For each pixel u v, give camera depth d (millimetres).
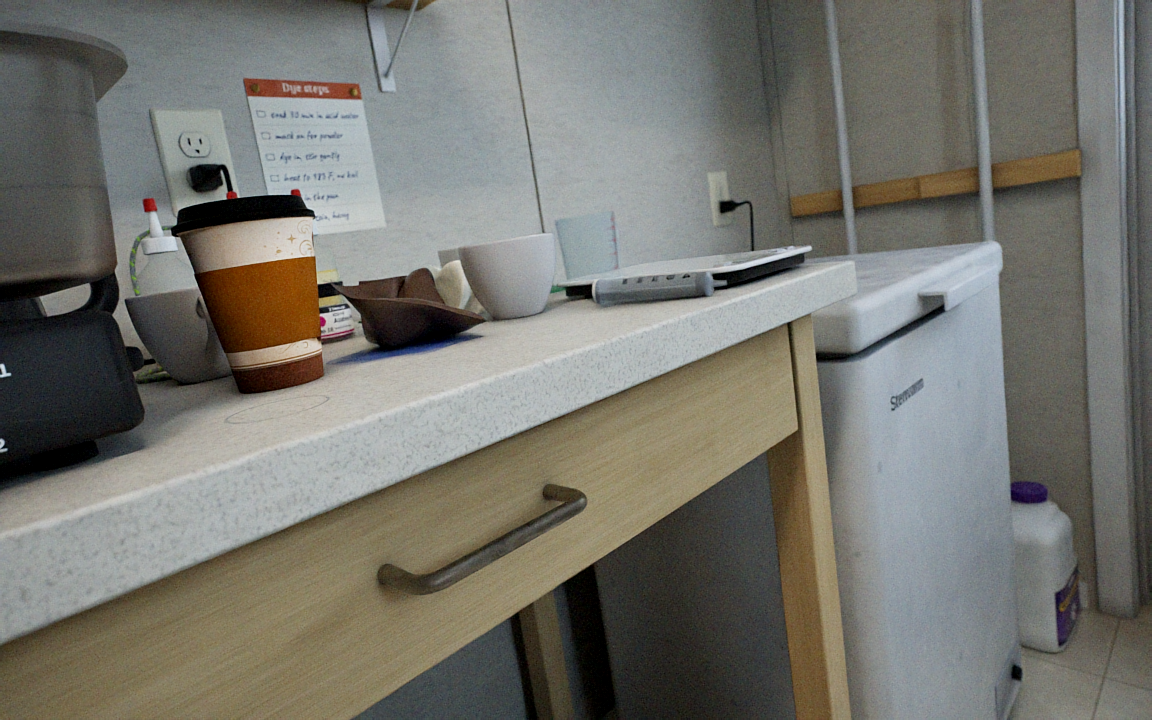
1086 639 1405
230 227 399
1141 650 1354
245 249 404
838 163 1667
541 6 1205
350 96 949
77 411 292
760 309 550
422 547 375
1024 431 1513
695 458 556
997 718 1131
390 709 992
